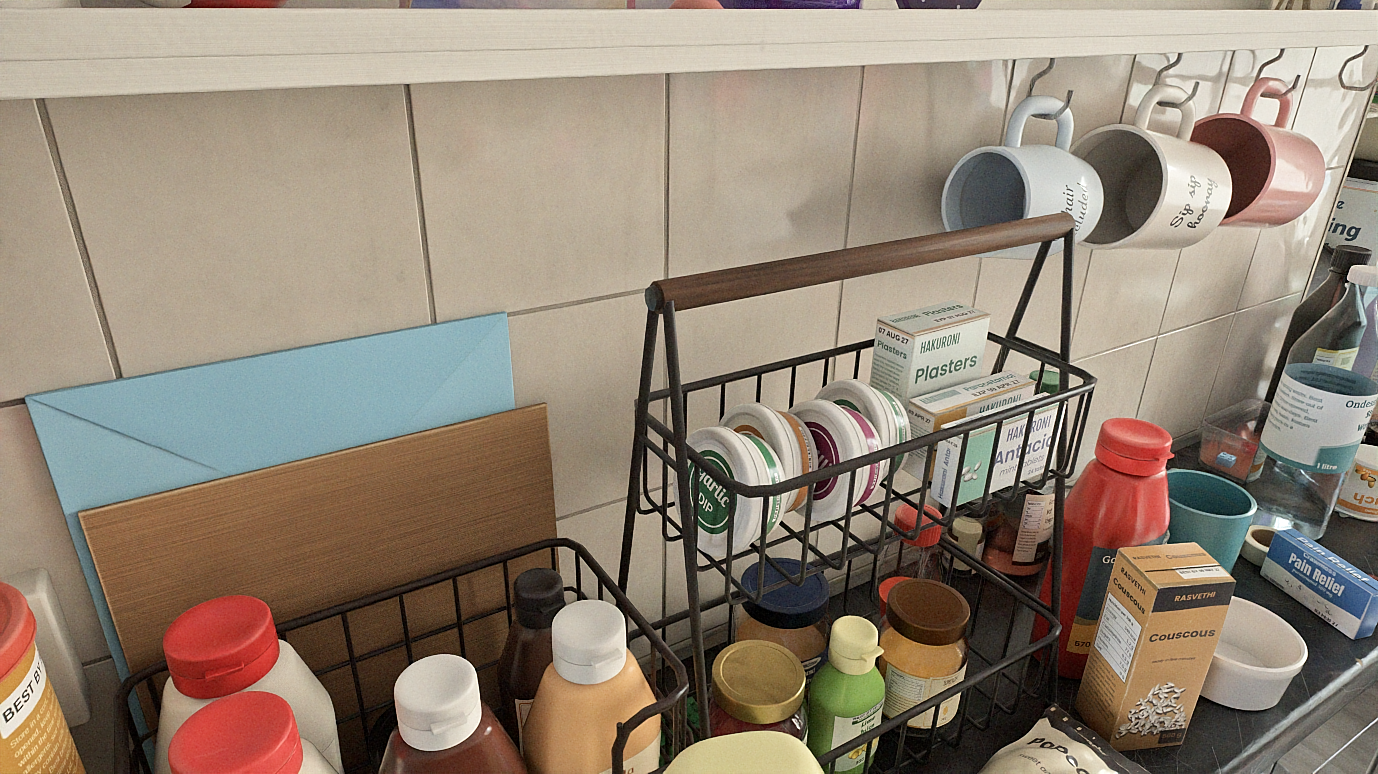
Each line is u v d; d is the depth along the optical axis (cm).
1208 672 66.2
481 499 53.9
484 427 52.3
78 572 44.1
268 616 42.2
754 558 71.5
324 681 52.4
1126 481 62.2
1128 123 76.3
